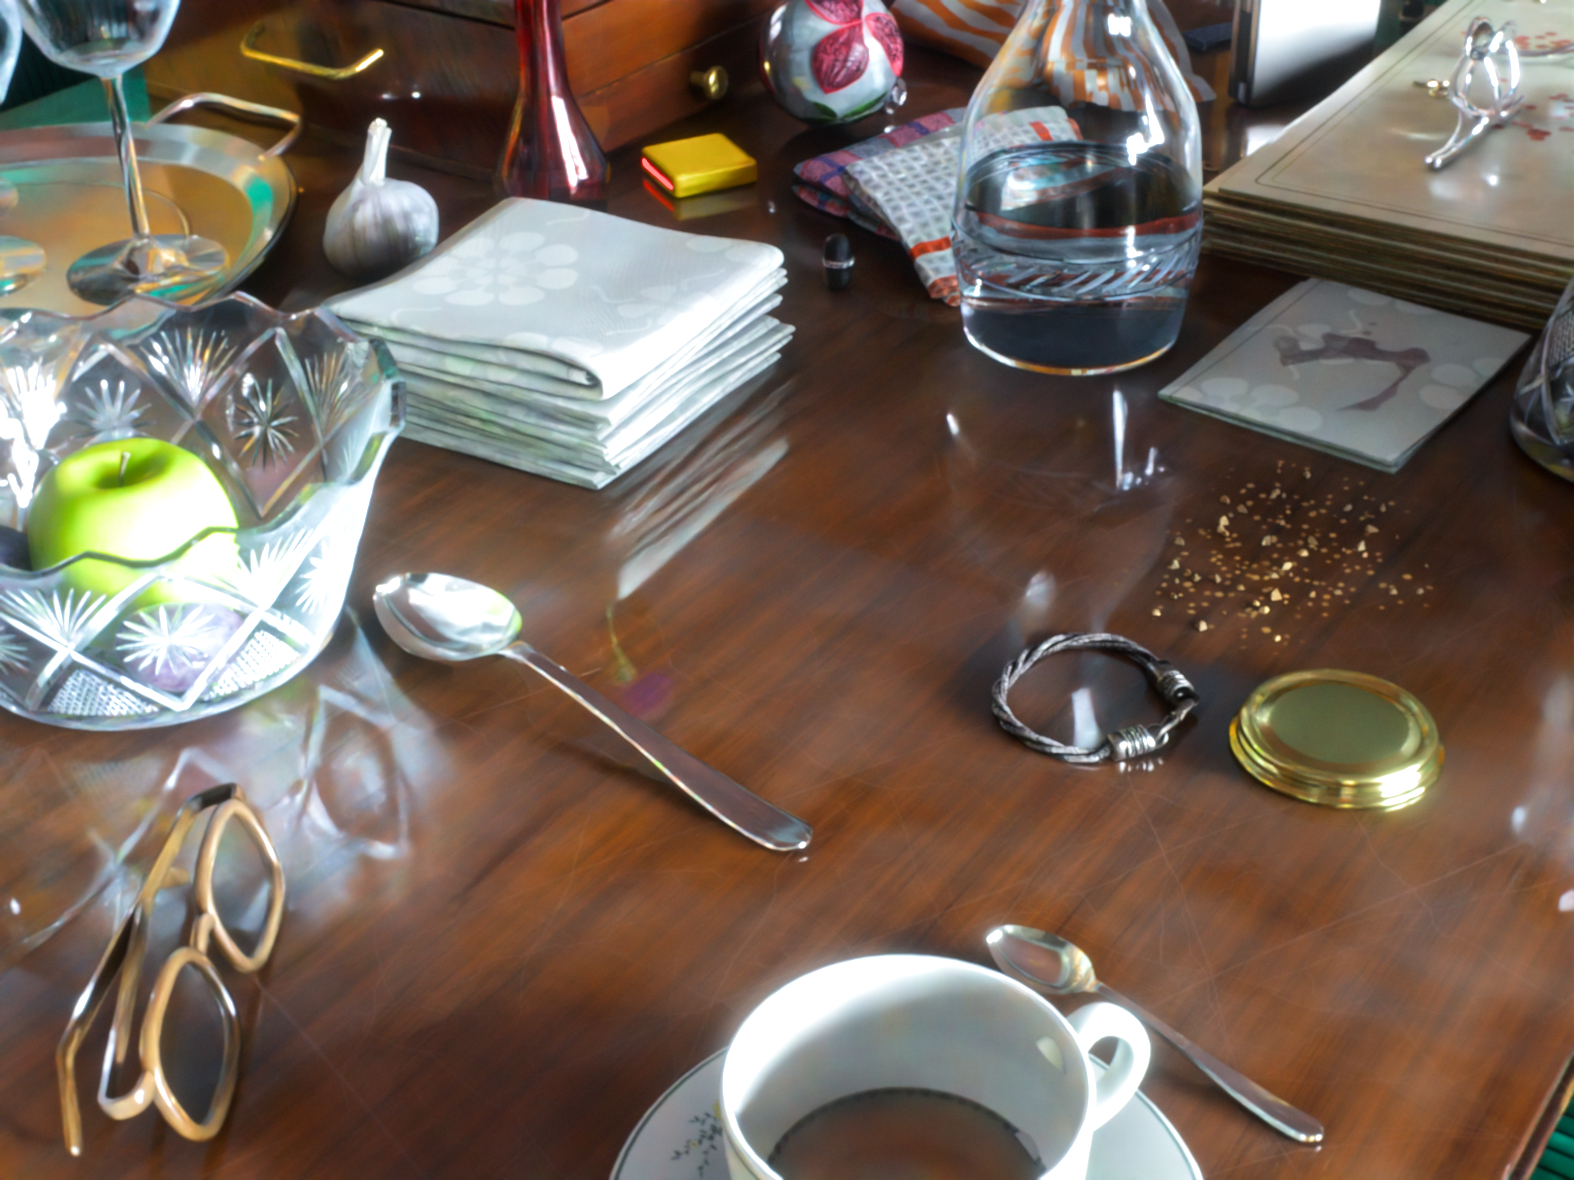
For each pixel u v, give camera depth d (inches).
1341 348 38.07
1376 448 35.09
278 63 46.58
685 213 44.43
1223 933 25.74
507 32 43.68
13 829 27.95
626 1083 23.92
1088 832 27.39
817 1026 21.78
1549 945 25.44
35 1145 23.35
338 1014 24.94
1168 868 26.76
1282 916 25.97
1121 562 32.75
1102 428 36.31
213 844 25.13
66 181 46.23
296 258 42.98
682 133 48.25
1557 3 49.97
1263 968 25.22
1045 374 38.01
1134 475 34.96
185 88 50.30
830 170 44.08
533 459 35.41
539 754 29.04
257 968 25.26
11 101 56.52
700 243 38.07
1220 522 33.58
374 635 31.55
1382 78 46.06
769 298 38.01
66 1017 25.00
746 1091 21.11
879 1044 22.12
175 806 28.27
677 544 33.49
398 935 26.06
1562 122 43.67
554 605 32.11
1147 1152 21.92
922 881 26.67
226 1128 23.50
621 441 34.77
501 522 34.18
